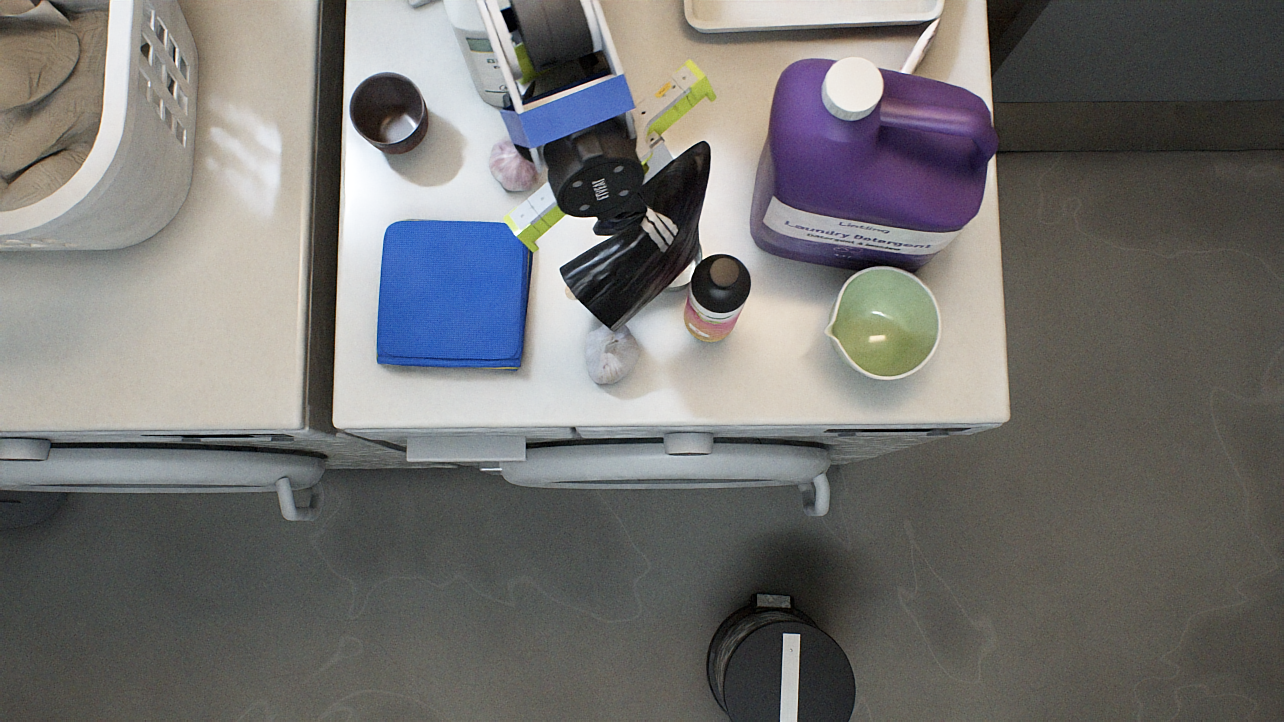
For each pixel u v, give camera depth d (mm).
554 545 2061
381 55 1171
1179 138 2094
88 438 1191
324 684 2023
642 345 1125
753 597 2023
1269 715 2018
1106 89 1856
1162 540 2064
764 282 1135
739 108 1163
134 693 2021
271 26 1176
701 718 2015
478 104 1163
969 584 2052
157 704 2018
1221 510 2073
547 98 703
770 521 2069
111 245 1107
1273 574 2055
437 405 1116
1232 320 2127
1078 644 2036
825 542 2063
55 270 1136
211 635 2036
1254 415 2099
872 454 1701
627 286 948
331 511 2070
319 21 1191
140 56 967
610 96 690
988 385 1120
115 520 2067
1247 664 2031
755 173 1153
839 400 1117
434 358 1101
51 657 2030
